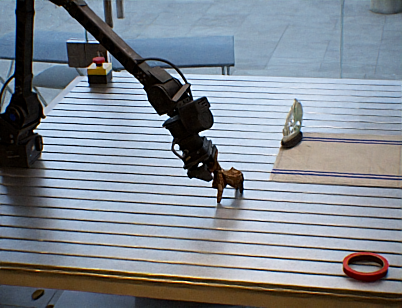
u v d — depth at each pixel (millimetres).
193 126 2160
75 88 3118
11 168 2529
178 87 2207
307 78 3105
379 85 3018
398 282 1905
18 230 2192
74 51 3456
